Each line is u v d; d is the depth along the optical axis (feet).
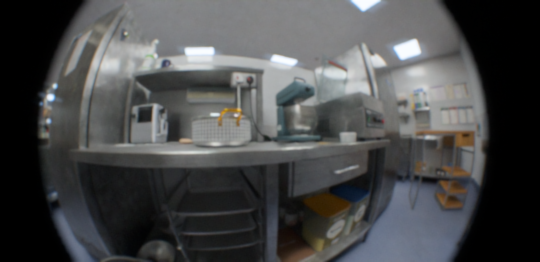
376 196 2.263
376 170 2.691
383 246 1.708
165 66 2.140
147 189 2.698
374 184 2.698
